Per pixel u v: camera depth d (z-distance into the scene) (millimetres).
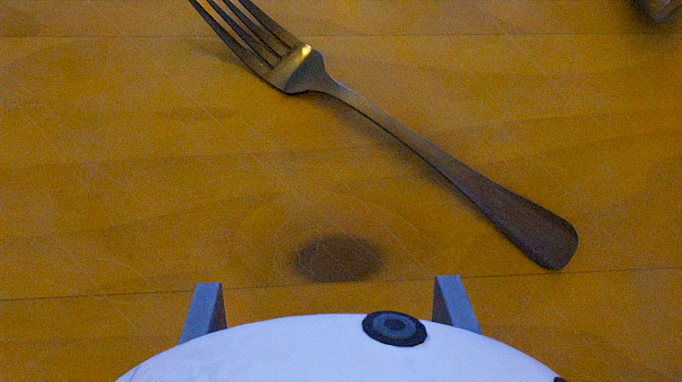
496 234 245
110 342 219
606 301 240
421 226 243
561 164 257
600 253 246
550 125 262
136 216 234
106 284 225
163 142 244
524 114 262
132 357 218
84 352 217
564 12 281
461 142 256
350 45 265
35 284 223
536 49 273
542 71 270
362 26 269
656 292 243
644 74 274
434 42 270
